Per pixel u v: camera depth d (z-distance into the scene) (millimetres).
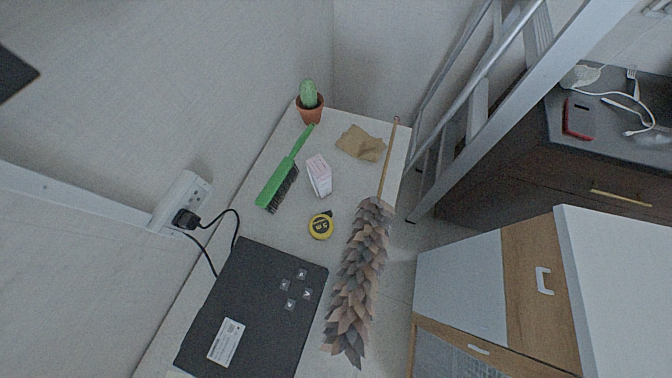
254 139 545
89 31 202
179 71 301
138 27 238
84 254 255
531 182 680
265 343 350
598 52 626
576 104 552
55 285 236
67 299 251
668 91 583
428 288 902
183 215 347
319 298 382
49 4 174
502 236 546
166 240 371
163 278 390
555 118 545
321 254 456
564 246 378
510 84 795
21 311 214
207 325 362
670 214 592
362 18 771
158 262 368
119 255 298
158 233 324
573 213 392
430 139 676
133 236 310
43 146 196
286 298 379
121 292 317
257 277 395
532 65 405
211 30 329
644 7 519
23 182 183
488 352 494
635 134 518
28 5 164
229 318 366
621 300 327
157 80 276
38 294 224
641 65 616
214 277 439
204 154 397
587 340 310
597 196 630
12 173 175
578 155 520
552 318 372
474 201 893
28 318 221
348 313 345
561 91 588
